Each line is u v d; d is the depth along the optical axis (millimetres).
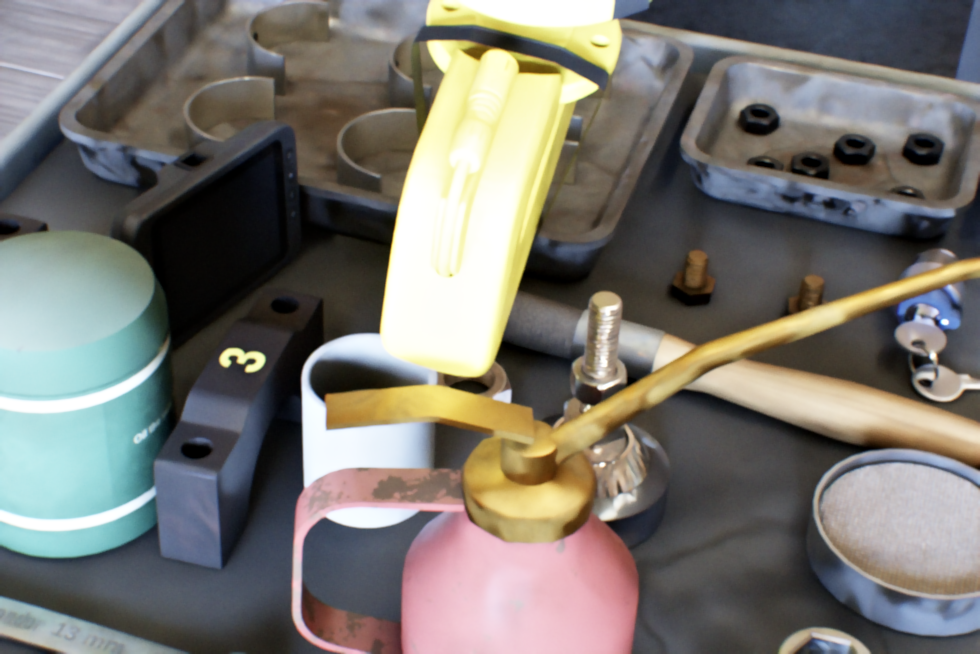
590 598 572
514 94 562
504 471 561
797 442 729
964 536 668
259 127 764
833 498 680
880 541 664
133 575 656
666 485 680
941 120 897
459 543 574
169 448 641
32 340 608
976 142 862
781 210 850
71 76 888
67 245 644
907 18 2332
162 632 636
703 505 698
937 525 672
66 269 632
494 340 566
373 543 674
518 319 751
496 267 543
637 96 925
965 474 694
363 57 942
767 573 671
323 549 670
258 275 788
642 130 898
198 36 941
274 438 716
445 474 574
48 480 635
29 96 2457
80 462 633
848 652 511
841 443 730
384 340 572
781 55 939
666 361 738
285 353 680
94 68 898
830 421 723
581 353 747
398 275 552
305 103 902
